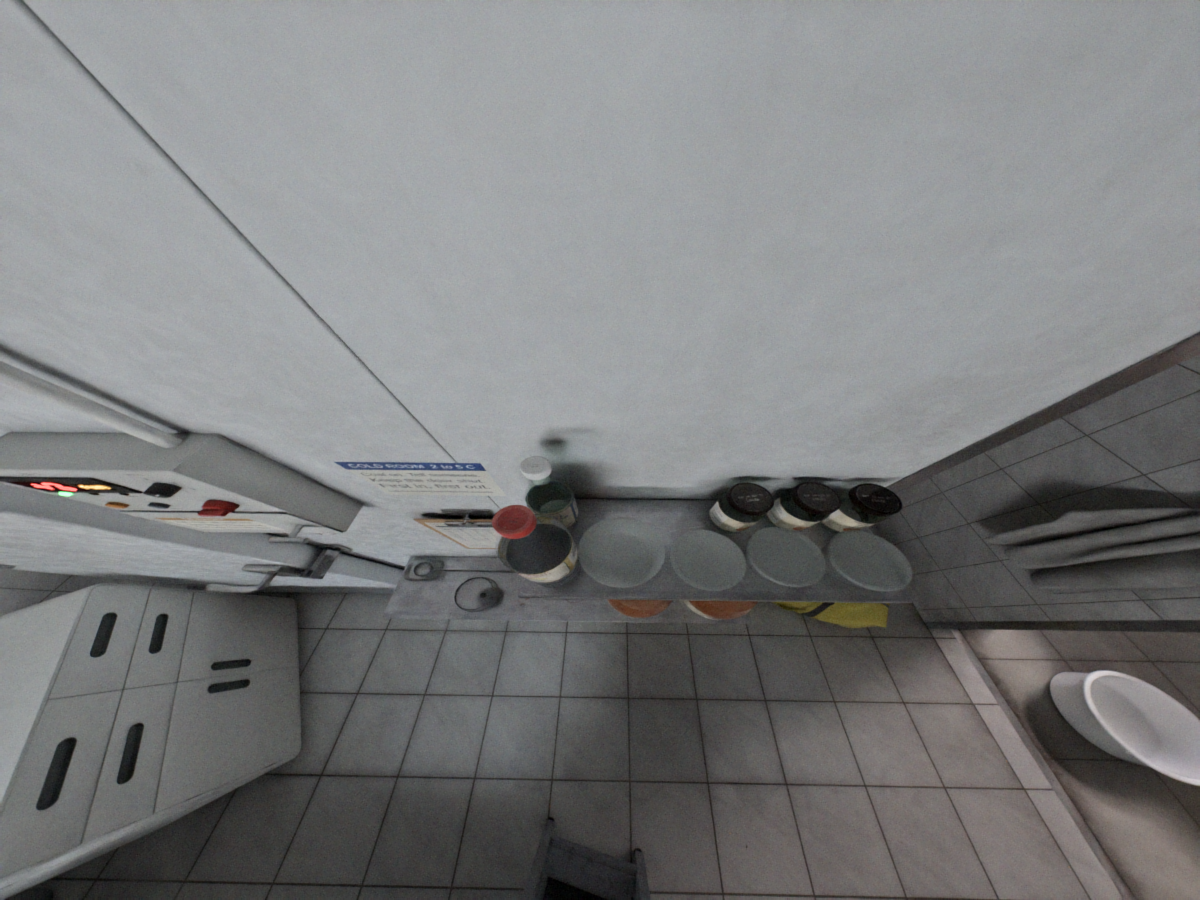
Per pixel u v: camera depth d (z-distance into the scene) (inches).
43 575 48.88
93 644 38.26
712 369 11.46
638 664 60.61
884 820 47.27
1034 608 48.57
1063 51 5.07
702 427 14.83
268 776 50.47
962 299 8.90
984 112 5.68
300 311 9.53
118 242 7.84
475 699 57.04
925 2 4.69
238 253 8.04
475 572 43.29
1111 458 41.31
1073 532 43.63
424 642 63.16
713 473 19.30
